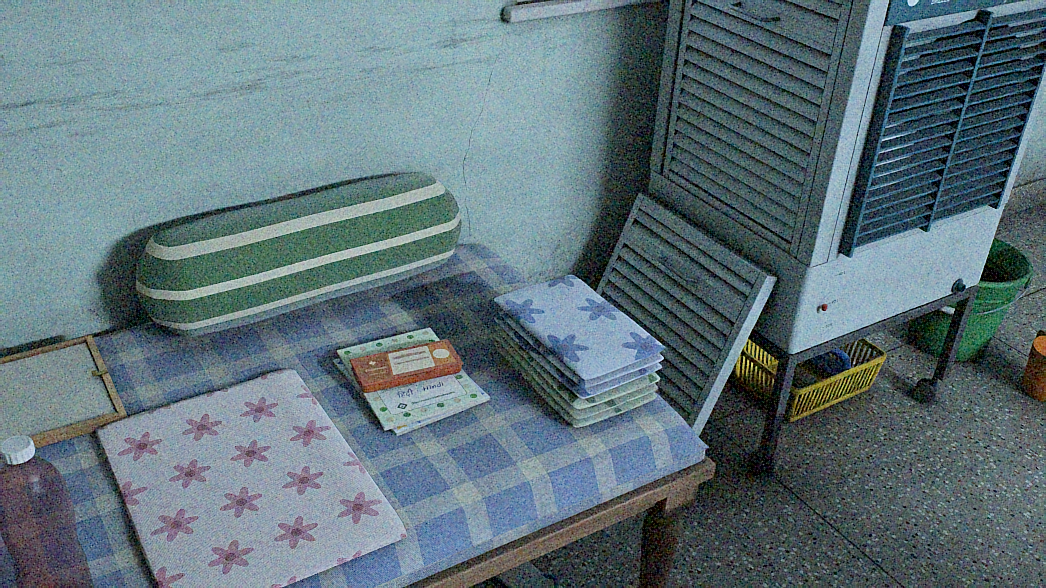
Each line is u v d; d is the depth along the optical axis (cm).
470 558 143.6
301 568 129.3
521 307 164.8
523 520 146.2
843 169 176.4
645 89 218.6
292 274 169.5
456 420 157.1
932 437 228.8
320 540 133.4
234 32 165.1
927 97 176.9
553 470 149.4
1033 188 326.7
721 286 199.6
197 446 148.0
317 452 147.7
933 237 203.0
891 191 183.3
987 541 201.8
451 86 192.0
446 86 191.4
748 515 205.2
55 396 155.7
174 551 130.7
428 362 163.5
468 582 144.0
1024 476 218.9
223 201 178.3
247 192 180.0
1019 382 248.3
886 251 196.3
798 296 189.7
